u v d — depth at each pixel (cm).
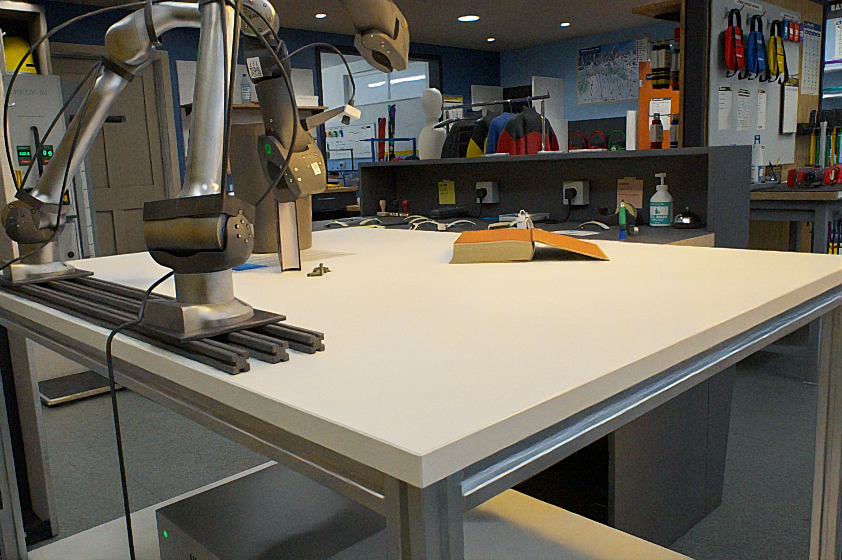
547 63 796.5
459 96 801.5
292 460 62.5
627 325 81.9
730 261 125.2
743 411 297.6
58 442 295.2
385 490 53.3
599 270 121.5
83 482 255.7
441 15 616.5
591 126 765.8
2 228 207.9
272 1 538.2
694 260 128.1
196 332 76.0
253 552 125.0
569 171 254.4
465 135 539.4
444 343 77.3
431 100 598.5
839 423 126.6
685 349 75.9
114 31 117.7
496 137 511.4
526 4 586.5
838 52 586.5
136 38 118.1
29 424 218.4
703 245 194.5
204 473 259.0
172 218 78.8
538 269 125.3
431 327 85.0
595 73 753.4
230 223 77.5
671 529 198.0
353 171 1010.3
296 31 649.0
